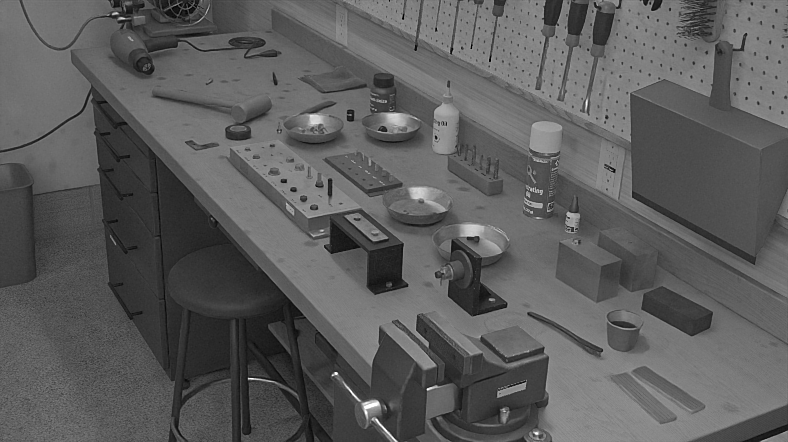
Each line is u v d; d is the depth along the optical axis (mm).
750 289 1793
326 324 1769
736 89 1733
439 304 1822
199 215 2896
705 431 1516
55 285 3686
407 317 1778
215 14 3946
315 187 2172
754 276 1808
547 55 2162
